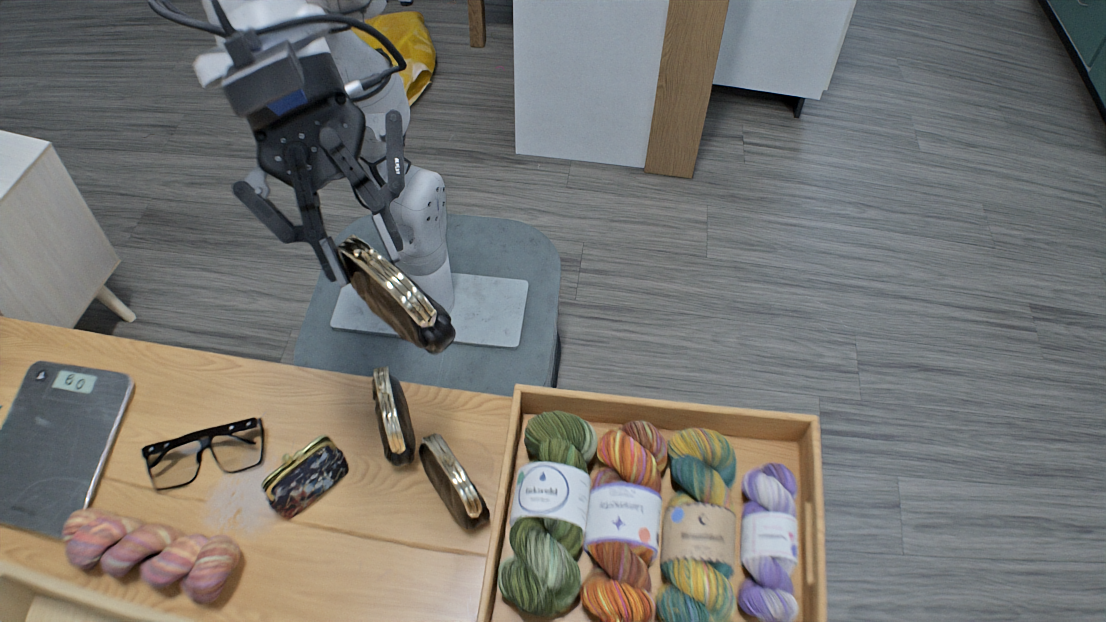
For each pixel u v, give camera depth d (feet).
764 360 5.570
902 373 5.512
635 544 2.350
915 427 5.243
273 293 5.857
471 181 6.580
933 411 5.319
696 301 5.874
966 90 7.649
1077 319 5.837
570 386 5.425
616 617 2.183
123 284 5.891
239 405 2.791
